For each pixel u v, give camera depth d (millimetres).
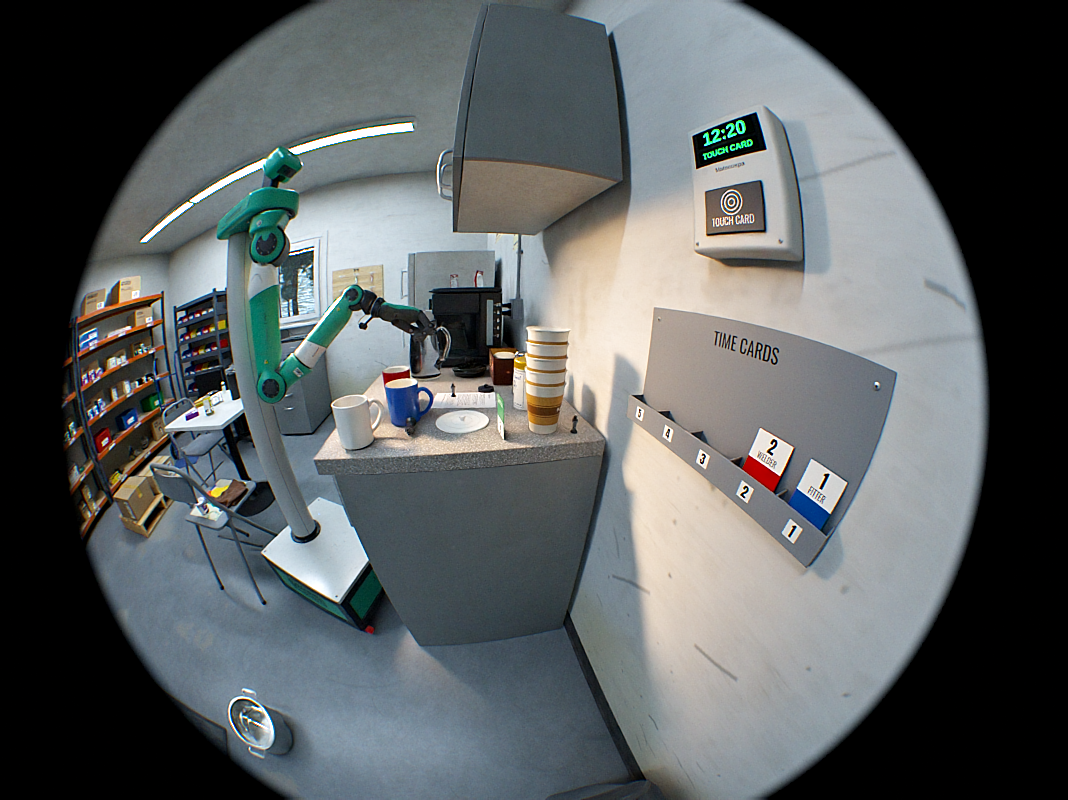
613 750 405
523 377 720
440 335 1128
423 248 2621
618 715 482
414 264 1770
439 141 1677
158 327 1474
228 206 1375
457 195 554
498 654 828
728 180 203
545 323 1059
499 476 587
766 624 202
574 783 287
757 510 238
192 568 648
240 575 817
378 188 2218
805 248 167
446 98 1067
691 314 366
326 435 2393
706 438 358
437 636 802
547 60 274
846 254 120
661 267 416
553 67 286
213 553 837
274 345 604
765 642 190
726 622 270
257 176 1189
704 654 289
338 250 2373
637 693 432
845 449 152
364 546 581
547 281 997
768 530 218
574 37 236
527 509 639
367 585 873
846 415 152
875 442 117
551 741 472
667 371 436
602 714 560
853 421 144
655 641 423
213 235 1633
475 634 837
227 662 338
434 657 782
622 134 405
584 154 391
